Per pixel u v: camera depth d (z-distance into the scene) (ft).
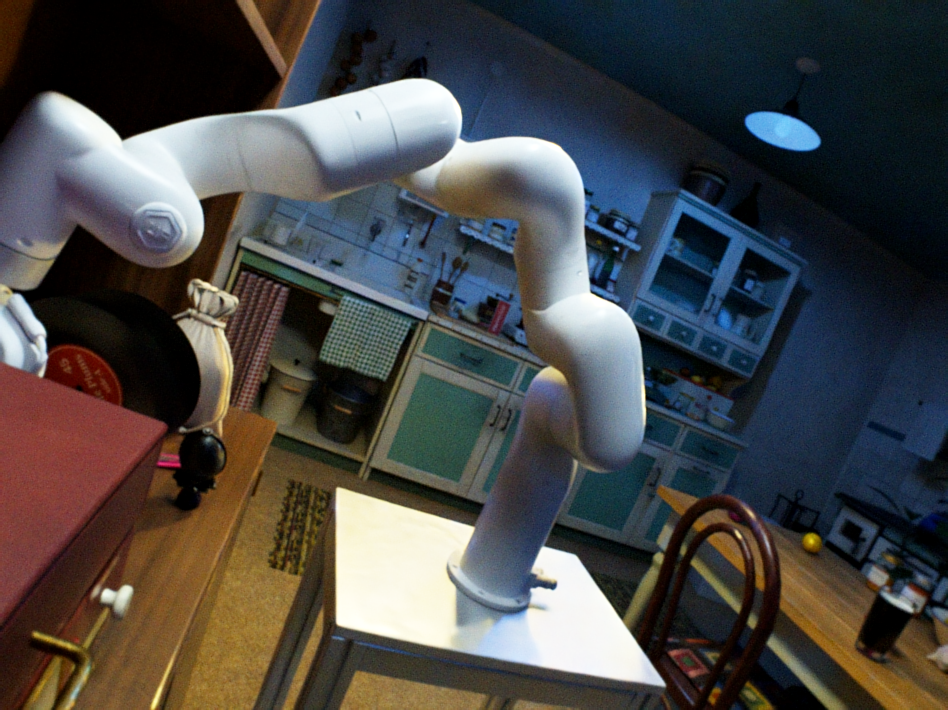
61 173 1.185
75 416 1.055
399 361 9.130
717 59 7.744
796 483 12.653
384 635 1.882
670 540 4.367
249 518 6.515
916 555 8.441
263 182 1.719
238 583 5.352
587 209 10.012
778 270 10.927
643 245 10.278
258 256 8.011
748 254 11.258
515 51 9.733
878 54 5.884
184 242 1.387
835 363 12.225
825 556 5.543
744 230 10.011
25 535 0.705
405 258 10.057
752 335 10.728
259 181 1.721
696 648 4.465
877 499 11.658
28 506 0.760
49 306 1.522
